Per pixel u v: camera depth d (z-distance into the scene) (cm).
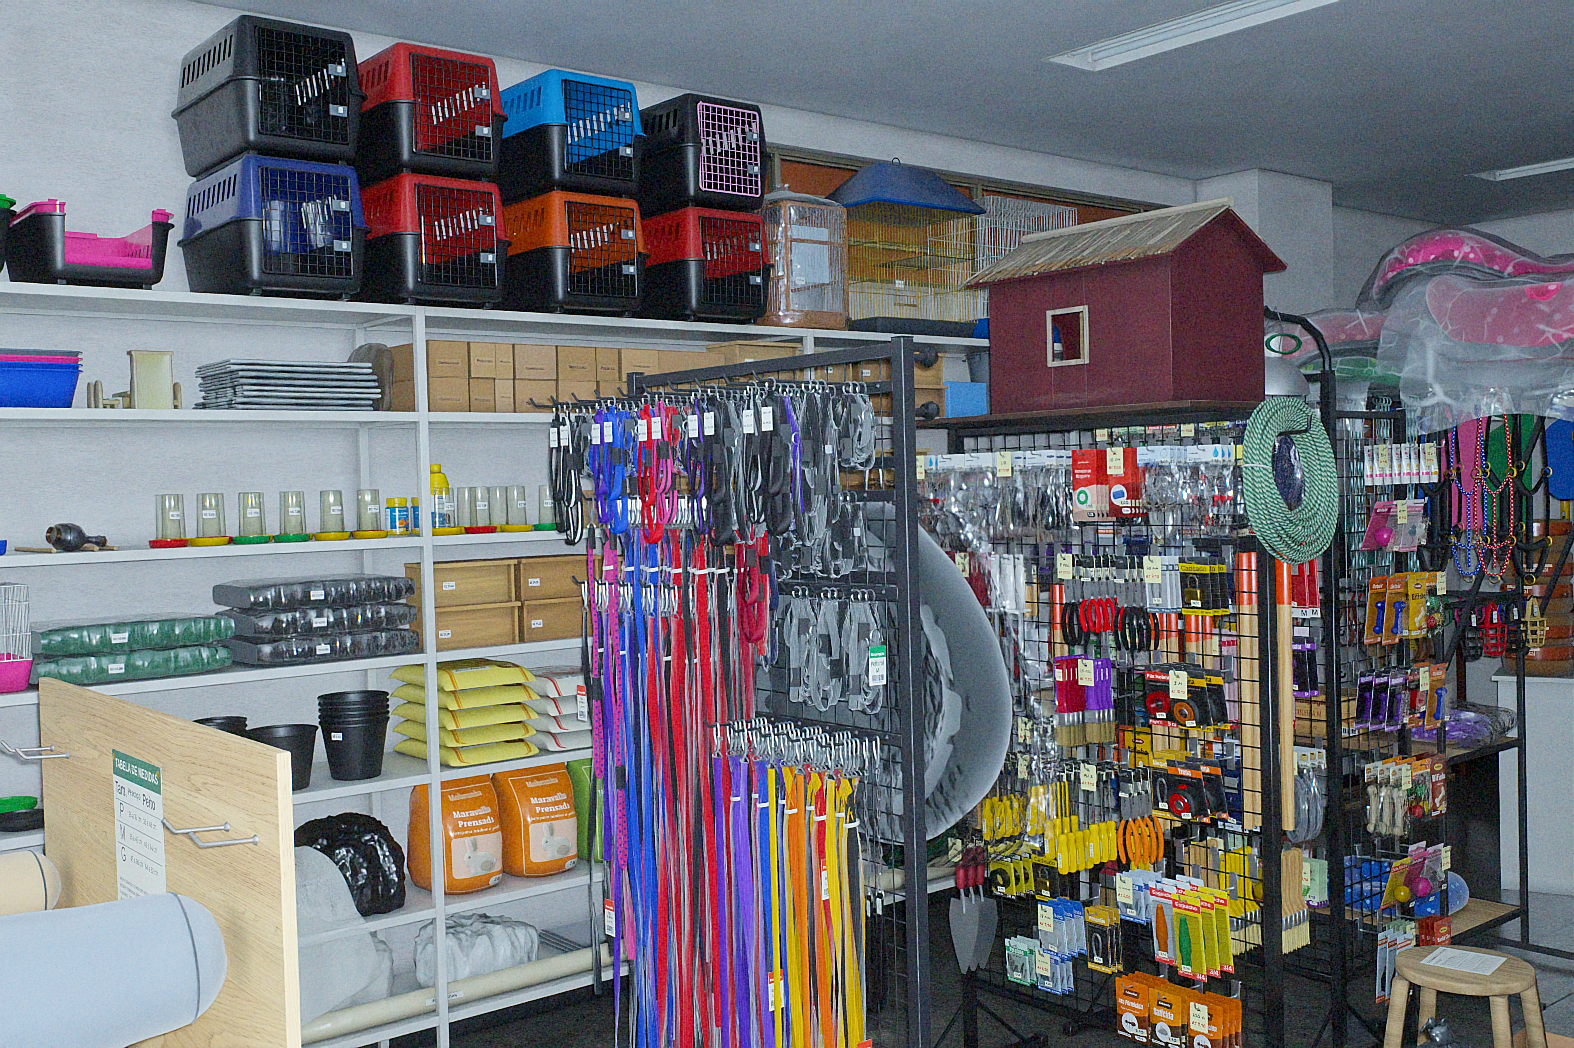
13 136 375.1
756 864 302.7
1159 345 335.0
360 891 393.4
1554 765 568.6
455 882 413.1
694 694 298.0
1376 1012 450.8
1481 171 682.4
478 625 415.9
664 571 324.4
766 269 461.9
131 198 392.9
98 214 387.8
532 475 468.4
